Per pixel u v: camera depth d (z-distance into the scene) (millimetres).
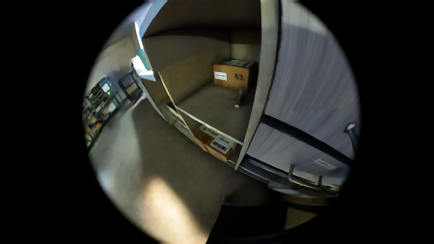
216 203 572
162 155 932
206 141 477
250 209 393
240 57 539
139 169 753
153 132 1192
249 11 101
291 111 75
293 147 104
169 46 218
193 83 414
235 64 345
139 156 891
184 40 250
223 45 447
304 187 189
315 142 80
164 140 1086
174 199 572
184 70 335
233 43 478
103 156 699
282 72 57
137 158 864
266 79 89
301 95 57
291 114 77
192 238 246
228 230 274
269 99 84
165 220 356
